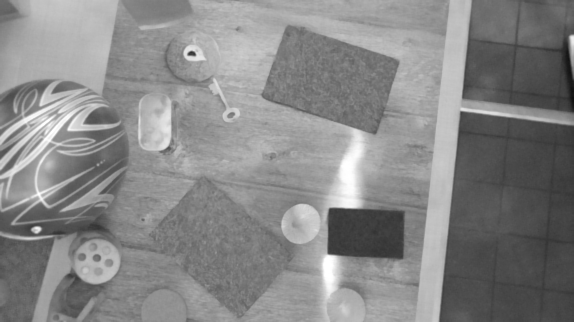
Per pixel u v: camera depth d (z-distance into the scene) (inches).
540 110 87.36
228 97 52.04
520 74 88.22
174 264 50.32
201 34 51.56
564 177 86.30
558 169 86.45
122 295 50.05
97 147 43.16
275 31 52.74
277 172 51.20
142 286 50.12
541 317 83.92
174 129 50.21
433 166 51.17
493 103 87.63
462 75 52.40
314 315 49.71
